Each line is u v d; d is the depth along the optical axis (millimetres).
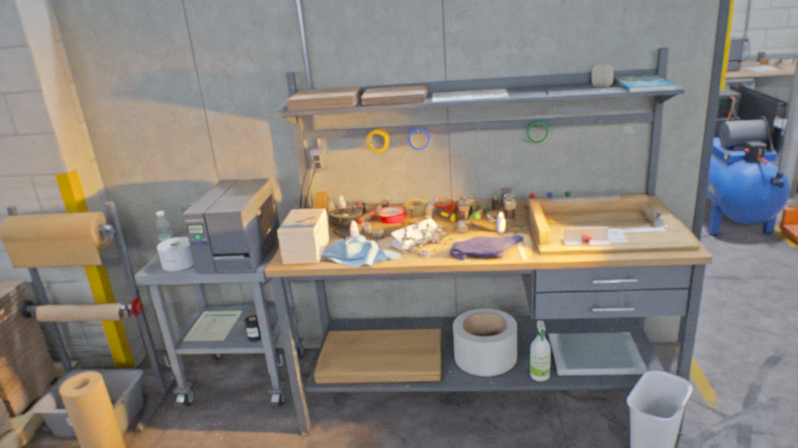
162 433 2889
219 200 2661
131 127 3026
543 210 2715
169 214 3208
